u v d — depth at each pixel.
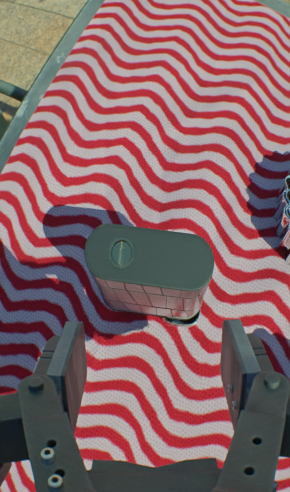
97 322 0.220
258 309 0.219
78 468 0.073
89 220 0.238
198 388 0.208
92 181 0.245
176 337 0.217
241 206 0.238
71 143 0.254
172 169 0.246
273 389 0.104
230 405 0.131
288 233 0.209
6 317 0.222
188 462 0.084
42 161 0.251
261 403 0.099
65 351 0.128
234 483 0.069
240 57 0.271
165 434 0.202
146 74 0.268
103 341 0.217
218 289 0.224
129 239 0.165
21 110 0.266
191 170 0.245
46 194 0.244
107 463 0.084
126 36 0.280
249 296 0.222
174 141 0.252
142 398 0.208
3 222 0.240
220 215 0.236
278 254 0.228
